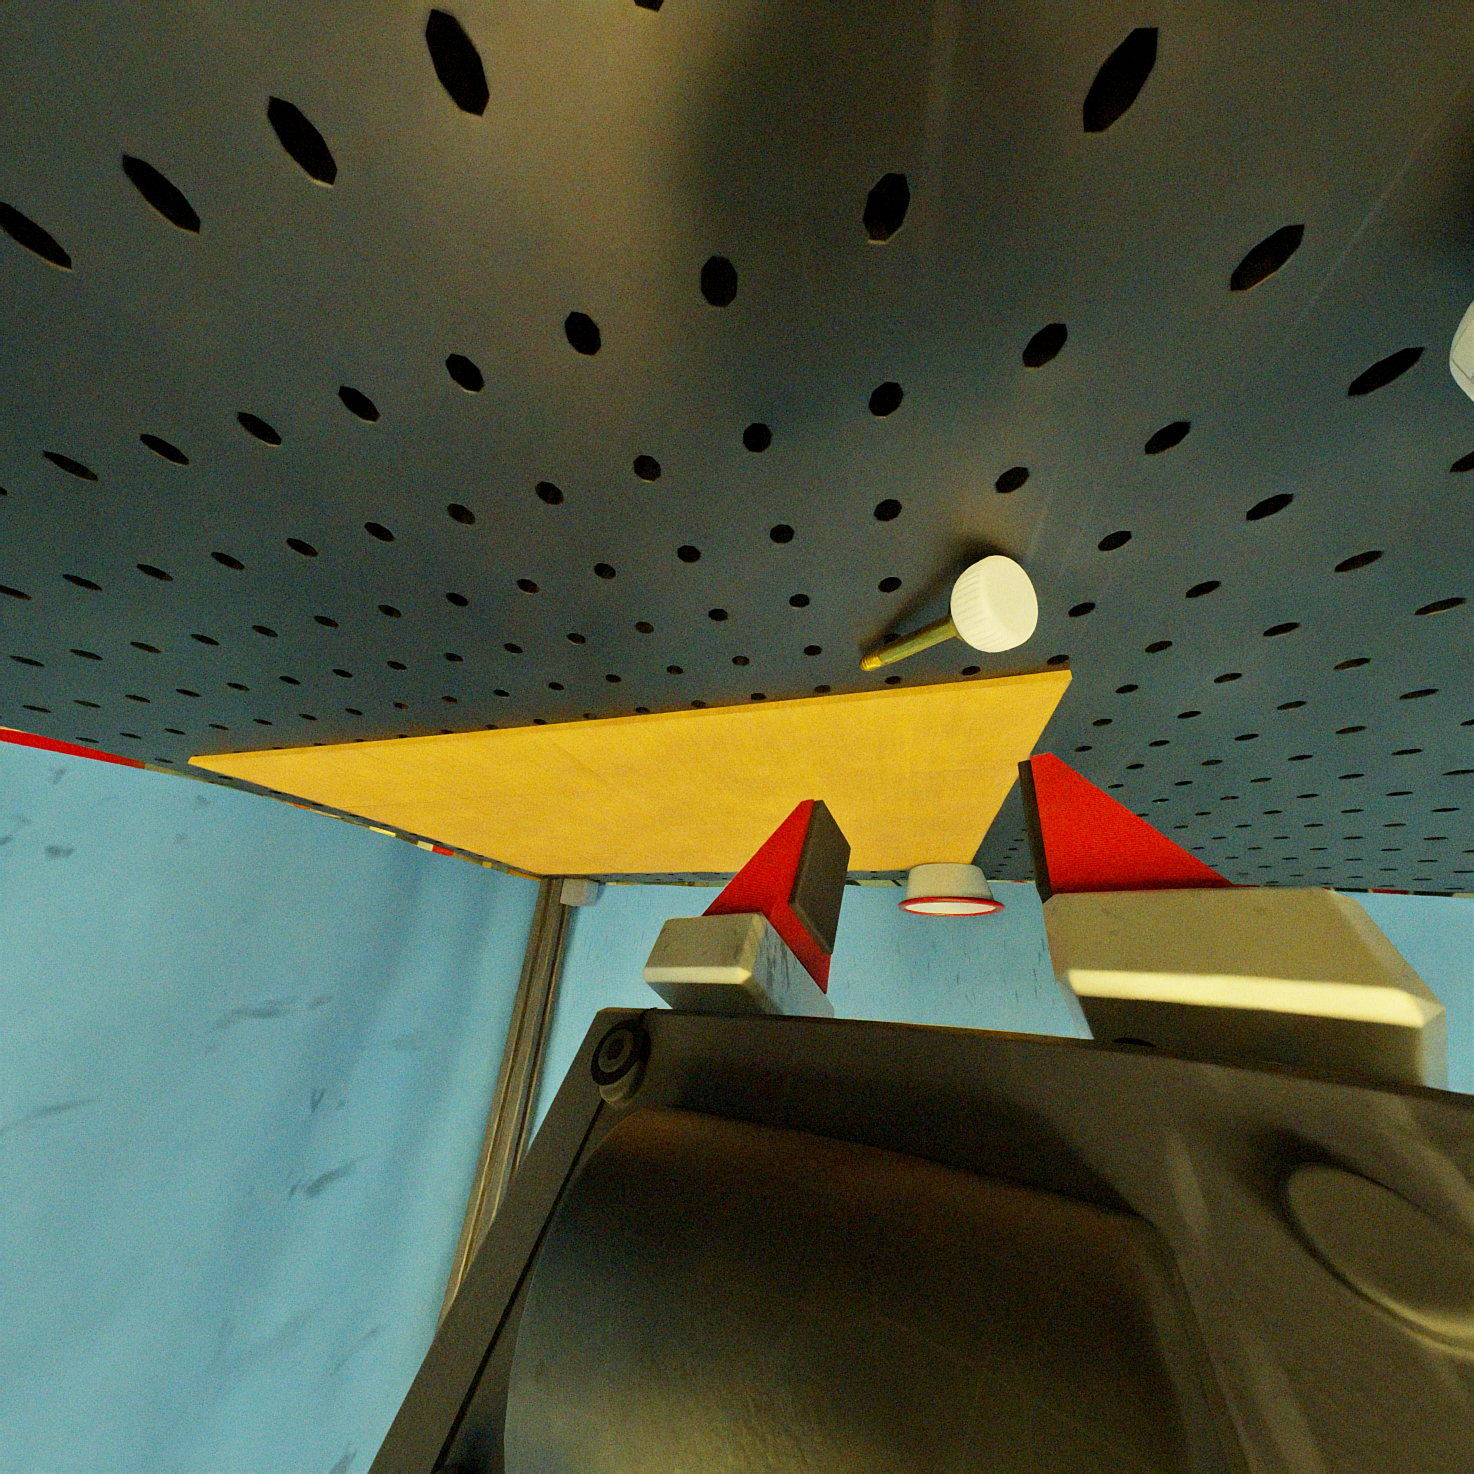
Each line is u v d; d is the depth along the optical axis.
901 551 0.136
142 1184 0.313
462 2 0.071
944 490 0.120
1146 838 0.064
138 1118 0.309
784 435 0.110
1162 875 0.060
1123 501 0.122
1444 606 0.155
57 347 0.111
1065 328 0.096
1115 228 0.084
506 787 0.308
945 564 0.140
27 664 0.218
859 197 0.081
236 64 0.078
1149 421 0.107
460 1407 0.053
